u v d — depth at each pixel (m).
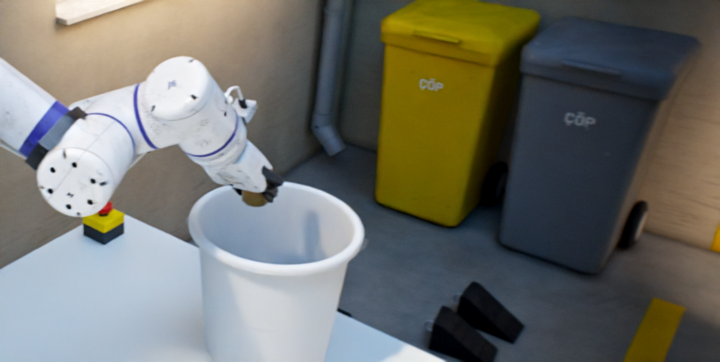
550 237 3.325
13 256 2.621
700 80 3.315
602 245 3.218
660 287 3.264
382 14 3.995
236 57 3.348
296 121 3.957
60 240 1.896
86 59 2.624
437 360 1.559
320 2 3.791
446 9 3.407
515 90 3.743
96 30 2.622
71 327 1.618
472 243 3.508
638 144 2.987
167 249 1.870
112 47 2.709
